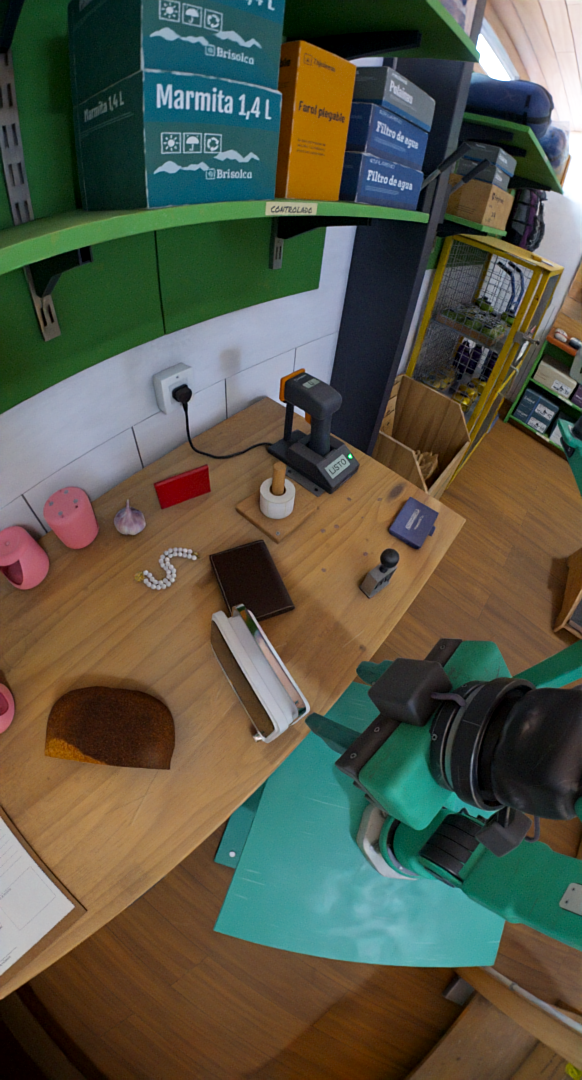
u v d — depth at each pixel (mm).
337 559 638
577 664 304
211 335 684
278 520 661
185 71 150
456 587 1608
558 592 1622
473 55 237
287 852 467
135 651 502
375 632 558
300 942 358
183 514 671
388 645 1415
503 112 502
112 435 643
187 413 696
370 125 302
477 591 1601
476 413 1490
